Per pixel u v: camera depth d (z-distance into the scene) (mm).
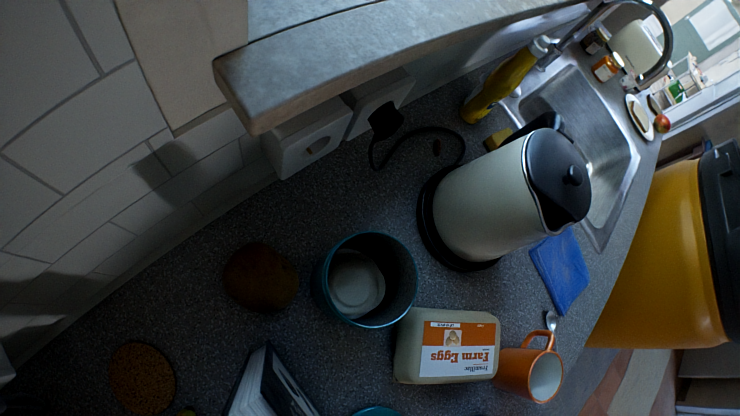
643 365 1819
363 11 236
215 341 350
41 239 160
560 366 394
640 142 872
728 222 697
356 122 340
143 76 142
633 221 713
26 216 133
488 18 294
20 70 75
